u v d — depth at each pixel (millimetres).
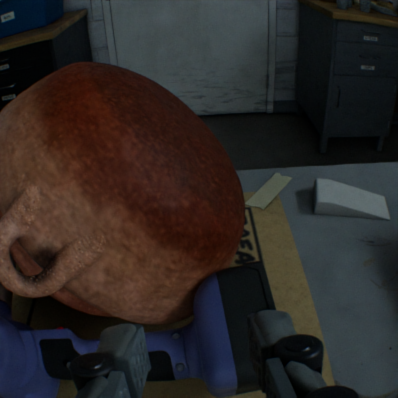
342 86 1928
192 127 266
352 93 1954
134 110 220
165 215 207
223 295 220
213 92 2598
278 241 393
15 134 208
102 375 80
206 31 2321
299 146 2298
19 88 1757
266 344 89
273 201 448
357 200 422
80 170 195
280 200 449
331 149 2254
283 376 73
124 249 200
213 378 190
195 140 246
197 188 224
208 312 214
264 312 106
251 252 382
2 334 201
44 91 223
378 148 2210
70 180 194
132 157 202
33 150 199
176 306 236
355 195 430
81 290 200
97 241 193
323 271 355
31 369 204
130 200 199
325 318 310
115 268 200
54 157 196
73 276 190
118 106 215
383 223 403
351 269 353
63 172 194
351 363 267
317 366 80
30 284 177
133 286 208
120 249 199
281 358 81
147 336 227
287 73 2519
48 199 193
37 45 1624
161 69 2476
